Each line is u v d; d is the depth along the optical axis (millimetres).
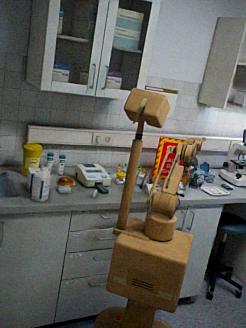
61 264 2200
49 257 2146
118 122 2731
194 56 2844
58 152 2597
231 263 3444
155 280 1826
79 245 2213
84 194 2233
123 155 2846
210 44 2872
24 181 2261
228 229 2889
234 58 2657
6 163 2460
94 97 2580
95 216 2194
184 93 2908
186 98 2932
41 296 2213
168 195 1903
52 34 1986
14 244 2018
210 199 2550
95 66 2110
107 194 2297
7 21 2193
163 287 1826
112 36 2136
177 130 2998
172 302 1833
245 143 2919
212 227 2685
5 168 2409
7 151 2436
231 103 3124
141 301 1877
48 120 2488
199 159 3208
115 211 2248
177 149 2102
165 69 2768
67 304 2321
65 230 2133
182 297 2790
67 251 2188
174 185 1950
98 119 2650
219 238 3580
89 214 2171
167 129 2950
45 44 1987
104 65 2172
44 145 2534
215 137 3164
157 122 1777
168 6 2612
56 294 2257
